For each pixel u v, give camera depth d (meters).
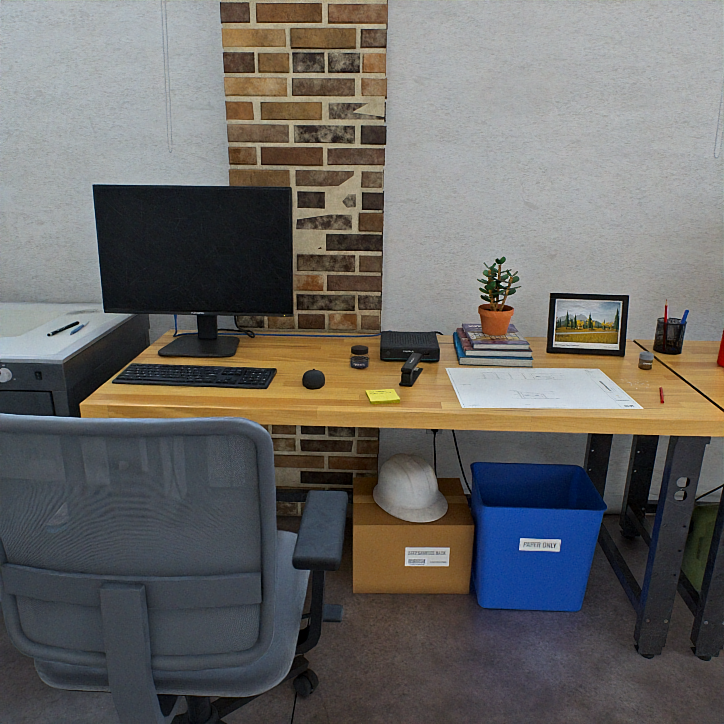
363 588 2.029
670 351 2.026
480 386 1.716
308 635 1.253
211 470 0.908
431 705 1.630
